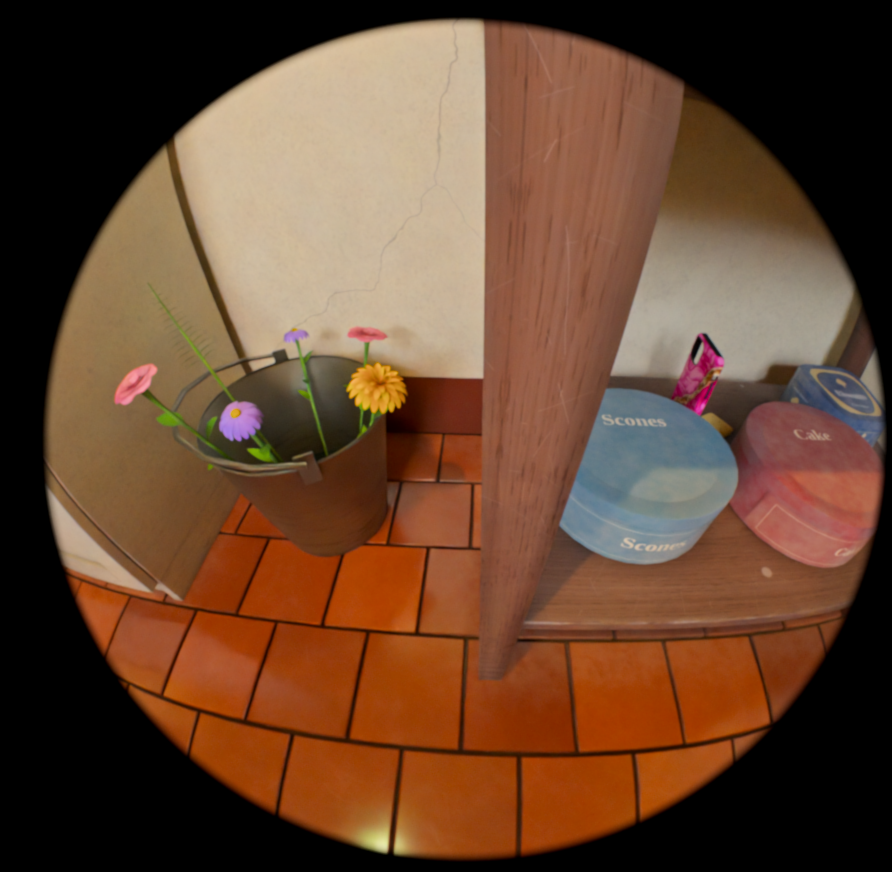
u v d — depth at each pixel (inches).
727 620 13.28
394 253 23.46
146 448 19.60
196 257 22.51
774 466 14.94
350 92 17.18
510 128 3.31
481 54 15.76
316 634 21.20
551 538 8.53
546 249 4.14
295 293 25.58
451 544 25.78
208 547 25.08
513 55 2.84
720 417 22.37
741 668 18.96
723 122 16.50
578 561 15.44
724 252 21.82
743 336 25.76
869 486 13.80
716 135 17.16
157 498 20.46
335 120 18.19
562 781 15.72
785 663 18.69
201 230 22.40
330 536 22.69
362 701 18.58
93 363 15.67
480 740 17.25
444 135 18.71
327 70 16.26
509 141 3.40
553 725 17.67
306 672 19.58
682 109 16.54
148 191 17.21
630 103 3.04
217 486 26.19
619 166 3.47
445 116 18.04
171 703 17.51
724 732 16.49
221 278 24.82
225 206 21.38
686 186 19.45
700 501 13.47
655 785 15.07
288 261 23.97
